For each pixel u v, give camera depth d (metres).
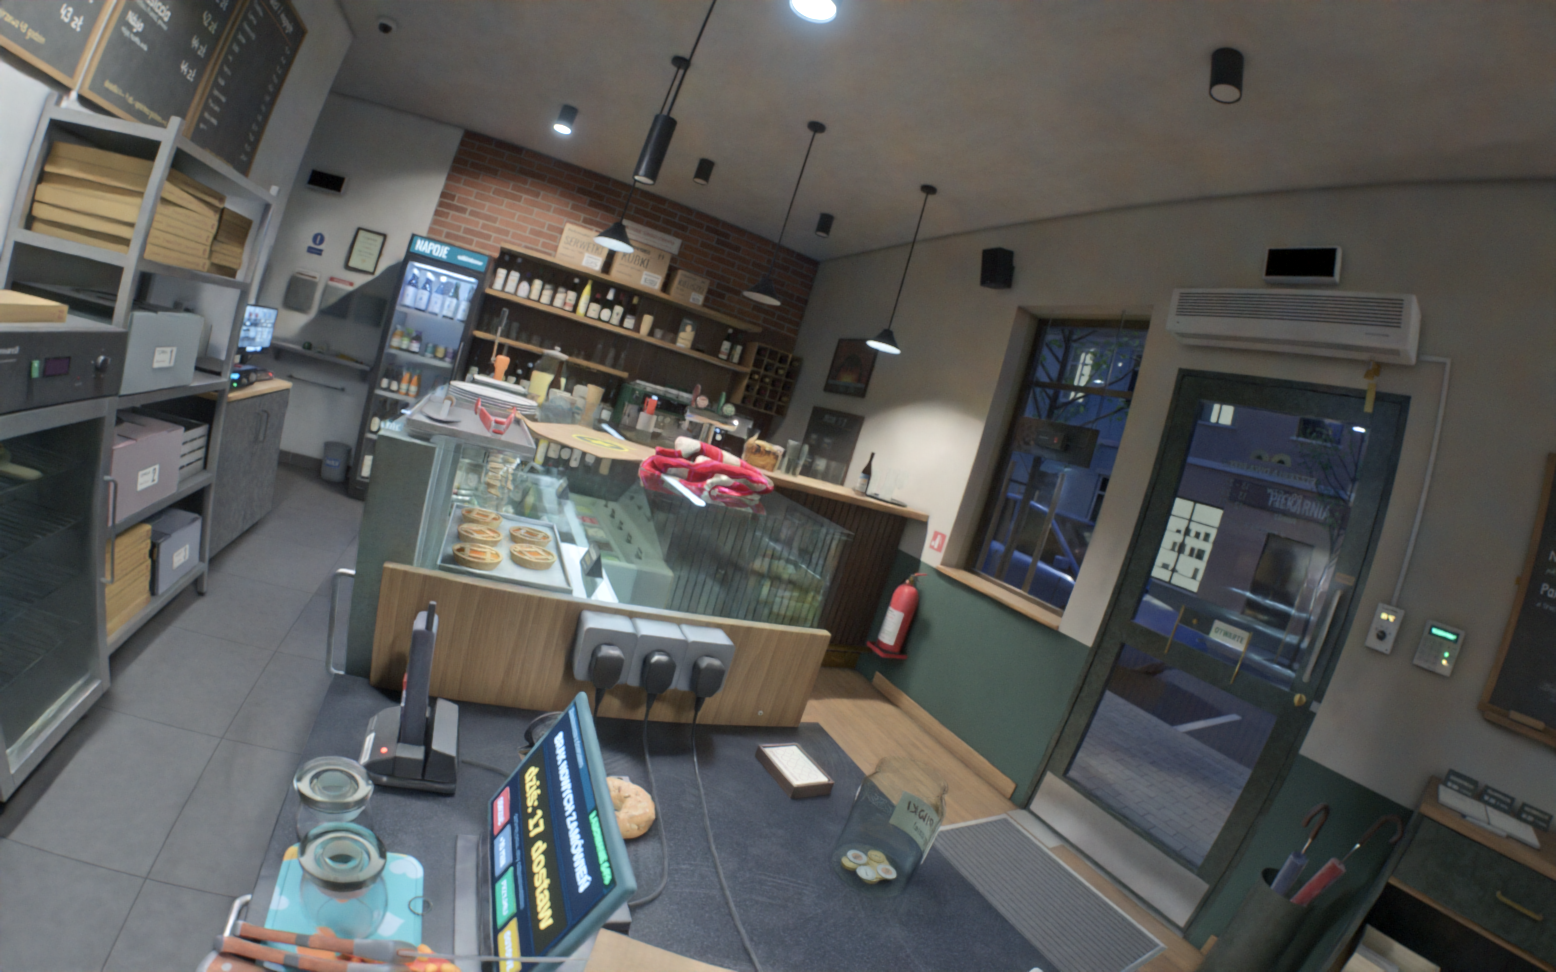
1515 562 1.018
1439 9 0.766
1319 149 1.543
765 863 0.580
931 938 0.507
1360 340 1.458
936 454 3.608
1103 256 2.744
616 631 0.717
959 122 2.483
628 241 2.650
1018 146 2.504
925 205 3.568
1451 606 1.176
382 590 0.634
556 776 0.455
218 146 1.813
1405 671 1.260
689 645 0.762
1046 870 1.968
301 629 2.076
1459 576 1.171
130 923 0.670
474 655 0.696
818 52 2.258
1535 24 0.595
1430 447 1.319
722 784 0.713
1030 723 2.552
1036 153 2.503
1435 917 0.901
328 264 3.884
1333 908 1.192
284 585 2.337
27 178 0.843
